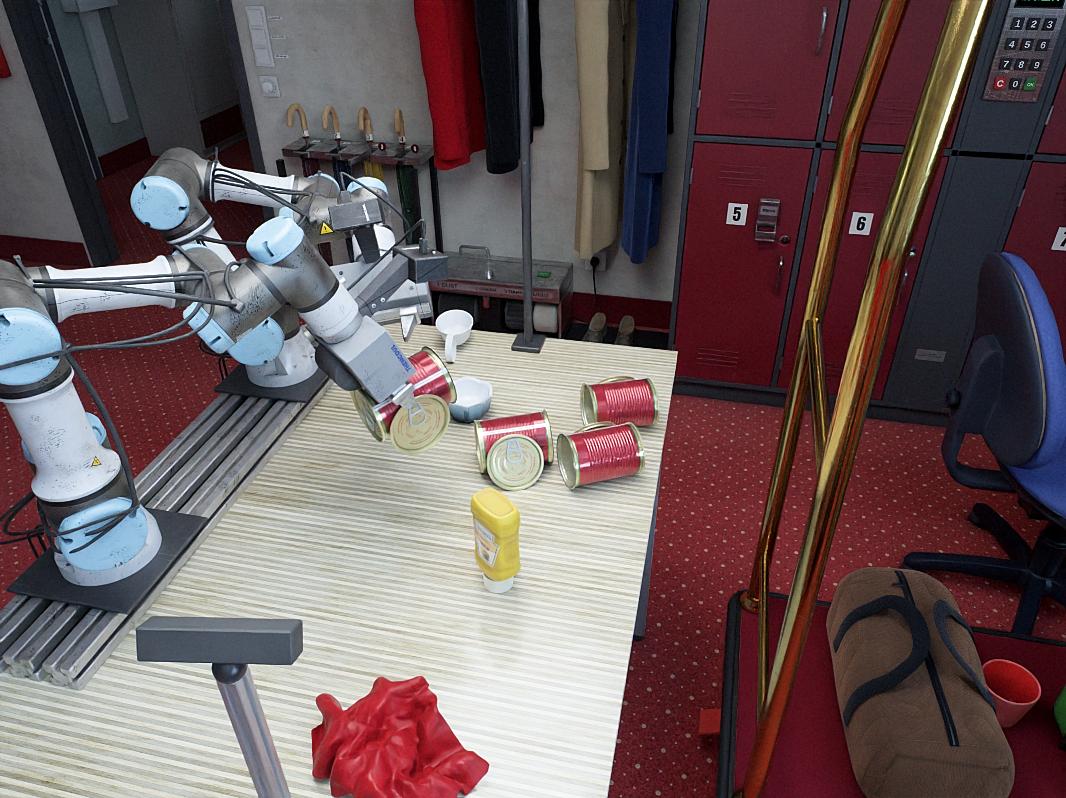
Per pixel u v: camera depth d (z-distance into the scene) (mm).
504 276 3181
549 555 1140
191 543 1143
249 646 615
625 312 3454
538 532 1179
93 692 956
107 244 4031
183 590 1090
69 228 3955
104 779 864
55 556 1042
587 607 1059
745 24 2260
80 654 953
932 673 1428
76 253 4018
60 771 872
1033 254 2410
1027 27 2093
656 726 1852
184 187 1149
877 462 2665
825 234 1338
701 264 2682
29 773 870
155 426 2877
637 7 2337
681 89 2914
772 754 1333
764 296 2689
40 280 812
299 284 906
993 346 1755
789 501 2505
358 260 1159
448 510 1222
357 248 1159
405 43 3064
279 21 3135
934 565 2153
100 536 876
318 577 1108
